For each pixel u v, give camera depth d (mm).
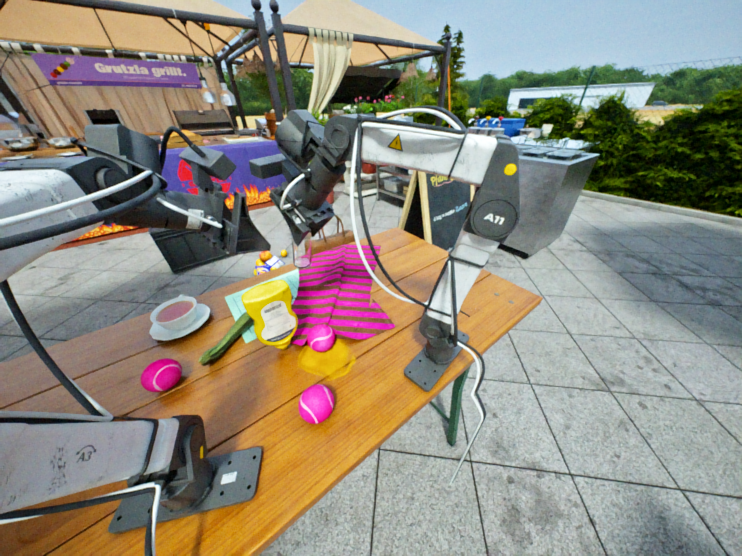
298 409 491
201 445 357
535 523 892
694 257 2359
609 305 1830
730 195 3177
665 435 1119
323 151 373
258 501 378
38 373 572
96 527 359
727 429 1138
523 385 1325
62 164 231
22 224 196
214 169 335
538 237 2187
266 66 2972
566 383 1330
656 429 1140
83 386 542
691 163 3273
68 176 225
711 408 1213
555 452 1071
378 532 879
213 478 394
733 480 986
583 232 2855
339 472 406
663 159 3424
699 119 3111
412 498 953
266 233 2998
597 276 2135
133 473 269
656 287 1996
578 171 2026
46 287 2152
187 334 661
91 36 3744
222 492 384
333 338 590
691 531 873
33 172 215
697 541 853
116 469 250
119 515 361
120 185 232
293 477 401
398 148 347
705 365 1407
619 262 2313
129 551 339
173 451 314
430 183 1363
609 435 1122
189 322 664
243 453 422
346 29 3459
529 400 1258
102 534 353
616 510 918
